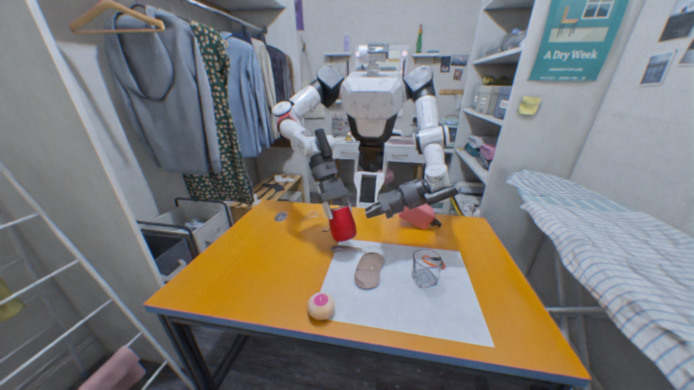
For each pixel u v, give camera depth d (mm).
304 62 2369
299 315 610
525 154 1188
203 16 1647
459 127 1946
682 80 756
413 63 2213
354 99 1012
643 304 457
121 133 1202
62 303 1024
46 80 587
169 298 657
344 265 779
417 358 542
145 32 891
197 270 756
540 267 1373
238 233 944
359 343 554
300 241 897
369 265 757
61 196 759
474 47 1703
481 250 852
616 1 897
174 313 632
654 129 827
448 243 889
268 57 1528
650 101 847
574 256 613
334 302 612
